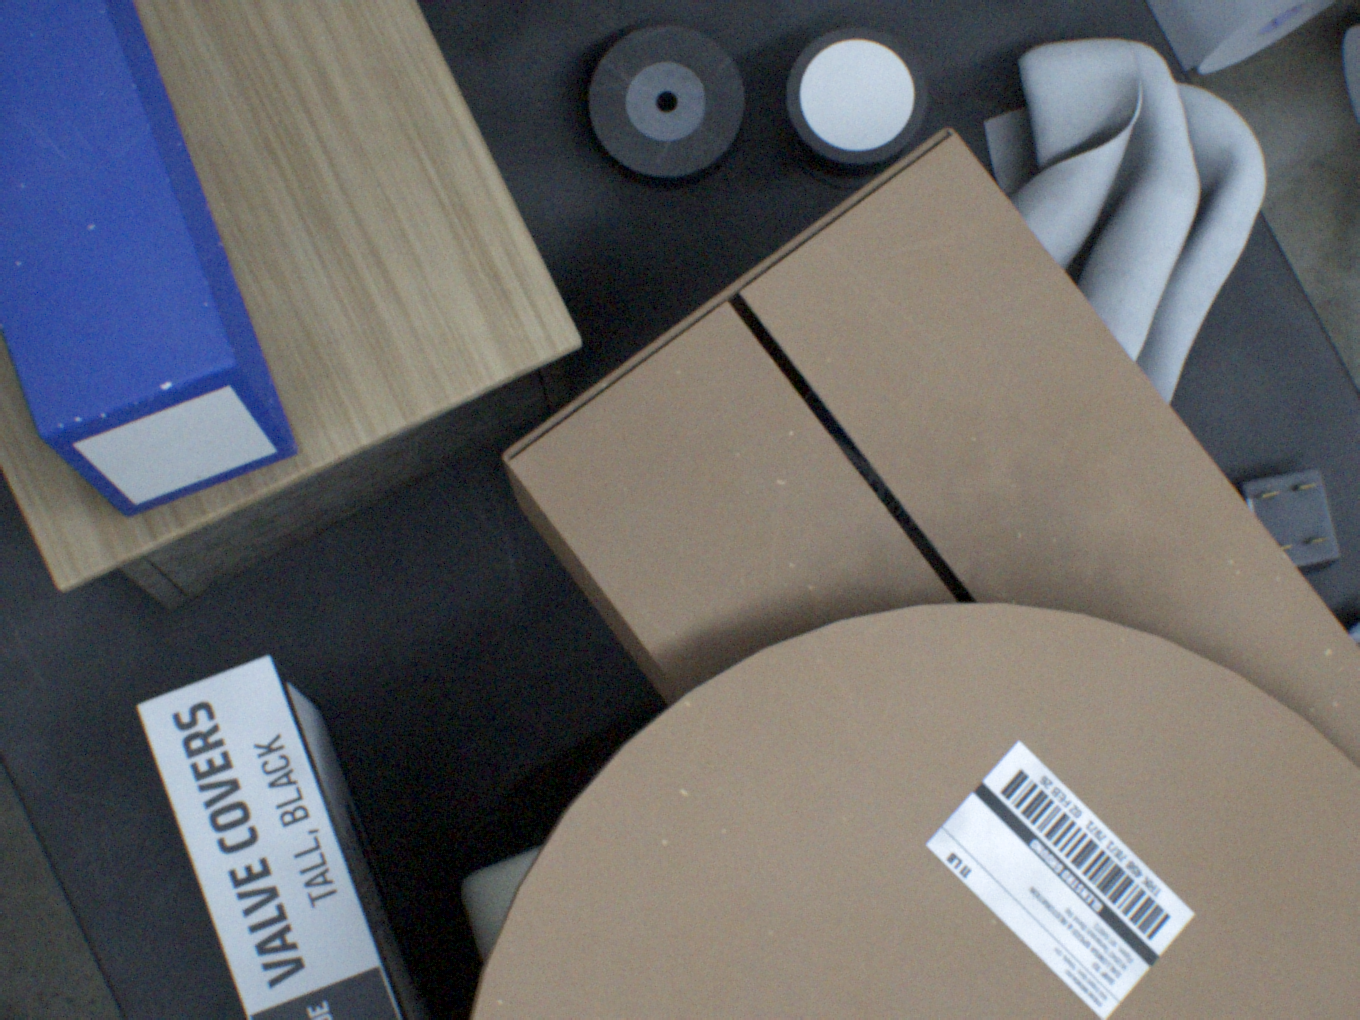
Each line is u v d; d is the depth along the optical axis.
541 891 1.356
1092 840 1.420
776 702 1.401
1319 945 1.435
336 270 1.446
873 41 1.691
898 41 1.691
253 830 1.483
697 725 1.390
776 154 1.734
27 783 1.686
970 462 1.488
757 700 1.399
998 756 1.419
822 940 1.381
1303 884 1.440
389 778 1.686
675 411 1.492
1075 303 1.499
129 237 1.254
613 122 1.709
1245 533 1.483
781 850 1.385
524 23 1.744
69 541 1.429
